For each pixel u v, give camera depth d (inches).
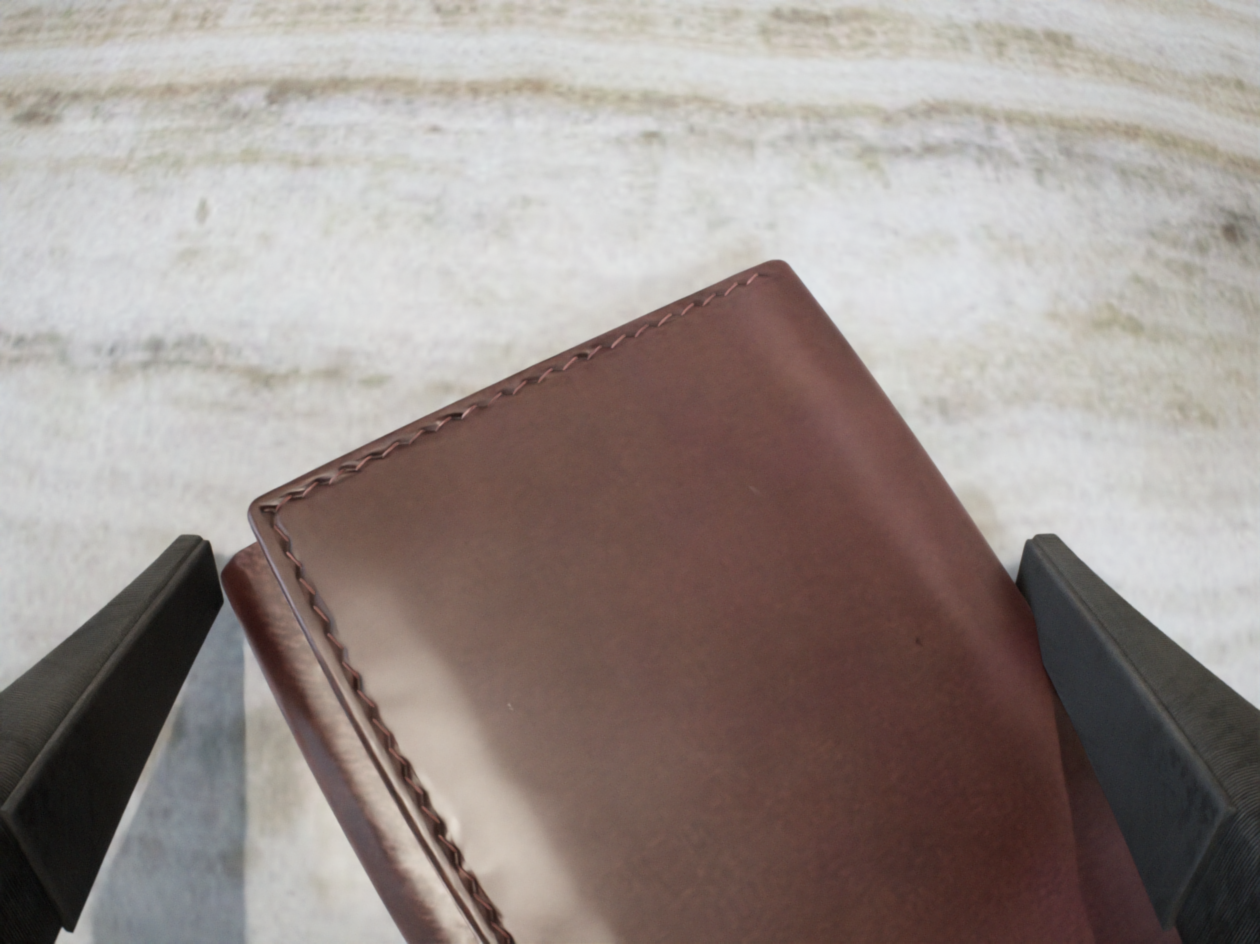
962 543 4.48
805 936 3.70
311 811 4.55
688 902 3.71
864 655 4.21
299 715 4.30
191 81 6.05
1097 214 5.90
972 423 5.35
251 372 5.32
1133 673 3.43
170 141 5.87
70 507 5.02
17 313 5.42
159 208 5.69
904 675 4.20
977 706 4.18
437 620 4.03
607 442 4.45
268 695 4.73
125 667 3.60
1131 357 5.54
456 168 5.81
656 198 5.77
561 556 4.21
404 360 5.37
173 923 4.30
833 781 3.98
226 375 5.31
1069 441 5.34
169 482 5.09
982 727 4.15
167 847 4.43
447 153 5.85
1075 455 5.31
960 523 4.54
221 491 5.08
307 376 5.32
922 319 5.56
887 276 5.65
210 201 5.71
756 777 3.95
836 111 6.06
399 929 4.06
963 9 6.49
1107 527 5.17
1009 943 3.77
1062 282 5.70
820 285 5.61
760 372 4.70
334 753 4.22
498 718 3.91
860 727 4.08
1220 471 5.31
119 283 5.50
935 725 4.13
